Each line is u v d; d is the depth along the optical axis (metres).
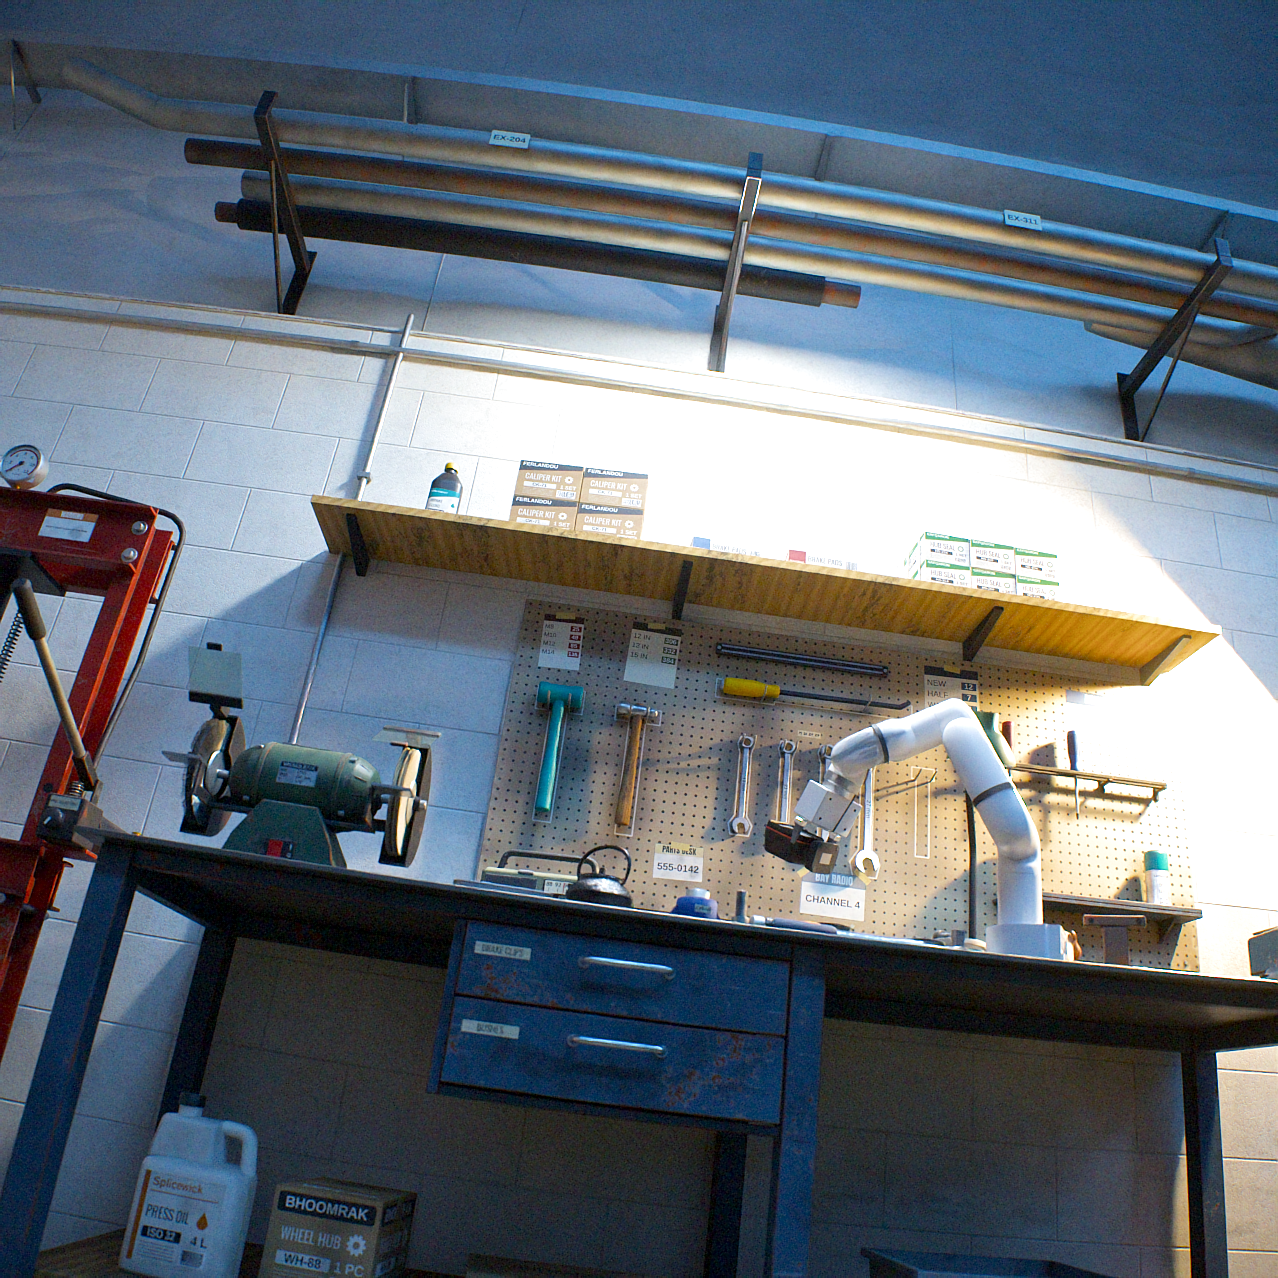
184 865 1.654
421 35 3.893
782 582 2.571
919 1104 2.248
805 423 3.023
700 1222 2.114
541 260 3.172
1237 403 3.404
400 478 2.834
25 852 1.882
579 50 3.922
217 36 3.827
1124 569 2.899
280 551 2.710
